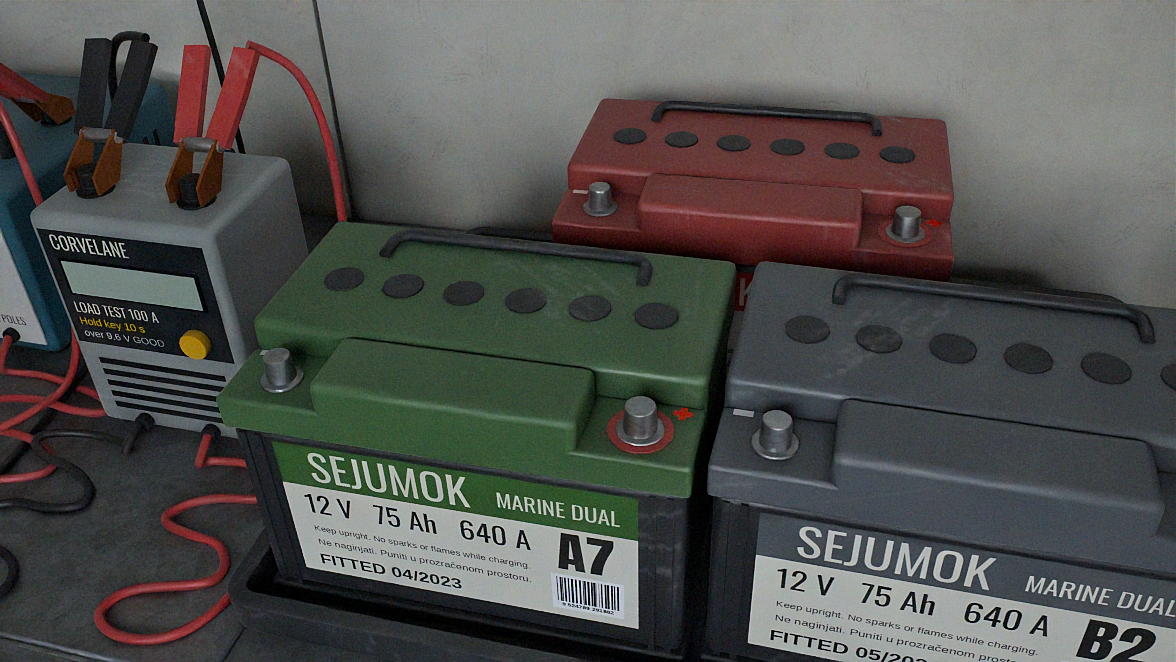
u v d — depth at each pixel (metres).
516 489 0.592
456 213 1.092
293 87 1.054
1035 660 0.570
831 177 0.752
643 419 0.556
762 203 0.726
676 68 0.937
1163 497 0.518
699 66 0.931
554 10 0.936
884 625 0.585
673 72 0.940
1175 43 0.817
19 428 0.863
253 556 0.702
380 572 0.669
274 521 0.666
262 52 0.755
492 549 0.628
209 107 1.096
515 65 0.977
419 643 0.642
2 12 1.094
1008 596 0.548
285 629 0.673
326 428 0.598
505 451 0.572
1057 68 0.852
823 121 0.826
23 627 0.698
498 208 1.075
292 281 0.667
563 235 0.761
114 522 0.773
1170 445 0.524
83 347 0.813
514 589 0.645
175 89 1.094
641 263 0.660
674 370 0.581
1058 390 0.556
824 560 0.569
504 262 0.676
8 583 0.721
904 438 0.530
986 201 0.934
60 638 0.690
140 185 0.771
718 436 0.566
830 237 0.713
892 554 0.553
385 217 1.119
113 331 0.792
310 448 0.616
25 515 0.782
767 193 0.737
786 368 0.579
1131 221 0.909
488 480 0.593
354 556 0.666
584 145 0.807
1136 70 0.836
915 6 0.853
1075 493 0.497
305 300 0.649
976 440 0.527
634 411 0.557
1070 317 0.607
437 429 0.576
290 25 1.014
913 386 0.562
